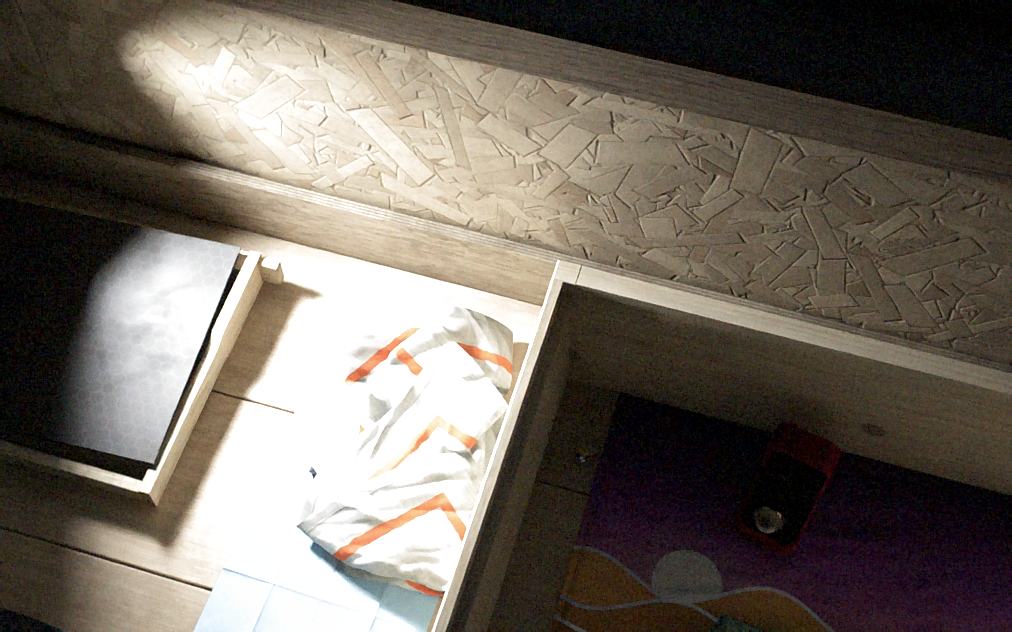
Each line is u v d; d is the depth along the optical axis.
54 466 1.065
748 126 0.934
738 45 0.882
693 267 1.091
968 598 1.034
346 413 1.115
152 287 1.136
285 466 1.091
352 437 1.103
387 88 1.016
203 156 1.169
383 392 1.122
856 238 1.000
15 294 1.134
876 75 0.868
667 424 1.113
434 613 1.026
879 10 0.899
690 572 1.044
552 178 1.048
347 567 1.043
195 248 1.155
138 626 1.020
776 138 0.936
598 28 0.889
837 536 1.061
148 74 1.092
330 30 0.980
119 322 1.120
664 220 1.051
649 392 1.114
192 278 1.140
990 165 0.869
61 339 1.113
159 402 1.084
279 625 1.020
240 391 1.128
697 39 0.884
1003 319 1.028
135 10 1.028
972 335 1.056
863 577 1.043
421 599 1.031
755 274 1.074
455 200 1.112
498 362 1.116
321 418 1.113
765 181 0.977
